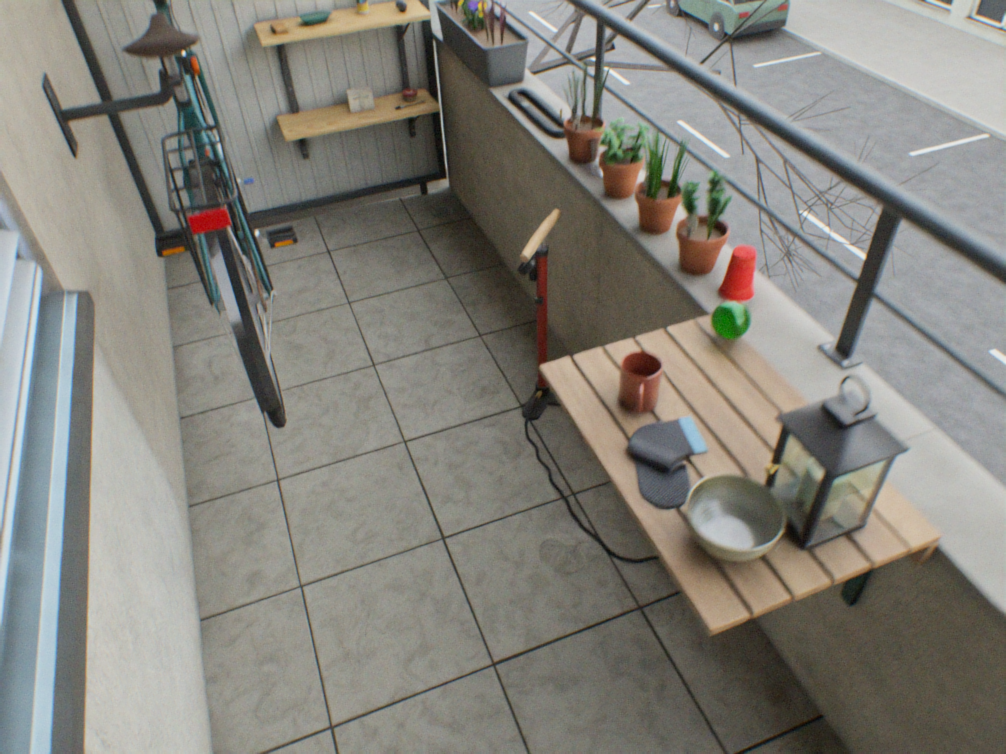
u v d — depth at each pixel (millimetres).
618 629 1920
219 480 2339
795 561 1185
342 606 2000
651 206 1865
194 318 2956
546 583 2025
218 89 2982
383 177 3470
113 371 1844
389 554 2113
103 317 1902
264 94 3060
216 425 2518
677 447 1362
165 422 2287
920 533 1211
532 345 2753
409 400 2567
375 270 3151
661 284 1898
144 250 2825
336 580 2059
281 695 1828
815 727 1723
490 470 2325
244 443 2451
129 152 3001
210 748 1724
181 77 1851
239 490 2308
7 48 1740
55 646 1022
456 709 1787
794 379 1521
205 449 2439
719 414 1425
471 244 3265
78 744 945
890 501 1260
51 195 1748
